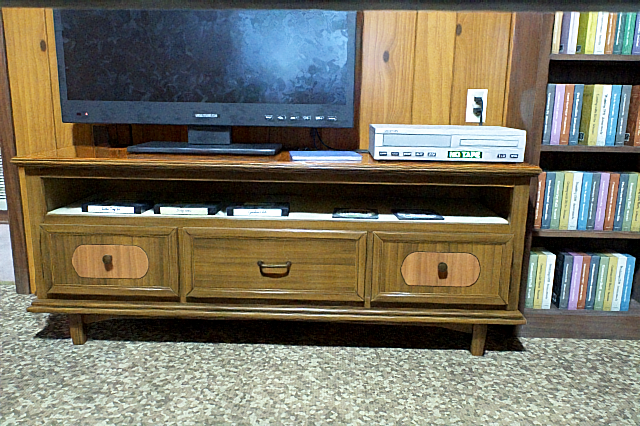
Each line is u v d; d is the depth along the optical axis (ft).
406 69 6.231
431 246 5.092
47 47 6.281
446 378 4.984
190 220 5.146
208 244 5.144
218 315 5.213
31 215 5.174
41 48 6.286
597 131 5.547
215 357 5.312
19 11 6.204
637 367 5.252
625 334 5.844
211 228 5.099
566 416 4.411
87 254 5.191
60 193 5.646
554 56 5.325
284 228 5.139
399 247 5.102
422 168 4.872
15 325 5.970
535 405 4.564
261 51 5.407
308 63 5.420
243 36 5.381
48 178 5.401
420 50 6.182
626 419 4.383
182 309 5.250
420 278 5.157
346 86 5.459
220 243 5.139
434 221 5.172
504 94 6.262
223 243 5.138
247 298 5.299
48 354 5.316
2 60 6.280
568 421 4.342
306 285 5.206
